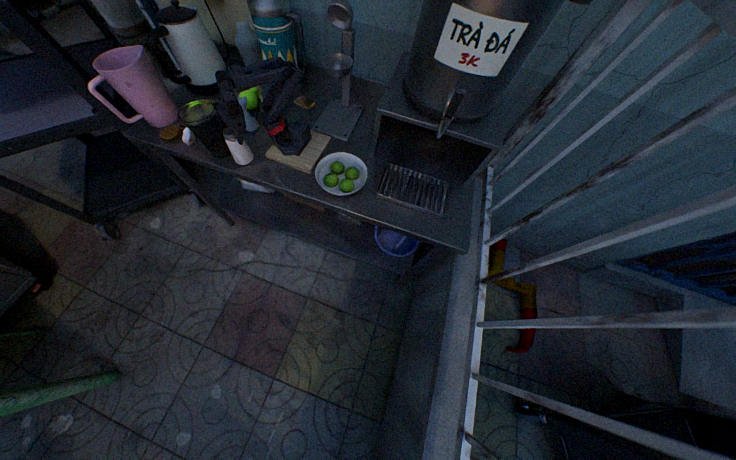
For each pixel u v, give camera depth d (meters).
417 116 0.522
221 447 0.883
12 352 0.963
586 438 0.725
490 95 0.459
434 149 0.724
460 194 0.649
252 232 1.329
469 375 0.567
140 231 1.280
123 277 1.157
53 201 0.935
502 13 0.326
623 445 0.629
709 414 0.775
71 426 0.868
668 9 0.349
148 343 1.031
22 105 0.797
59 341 1.001
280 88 0.519
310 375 1.027
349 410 0.975
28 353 0.968
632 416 0.862
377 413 0.976
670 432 0.842
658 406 0.889
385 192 0.606
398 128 0.757
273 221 1.133
